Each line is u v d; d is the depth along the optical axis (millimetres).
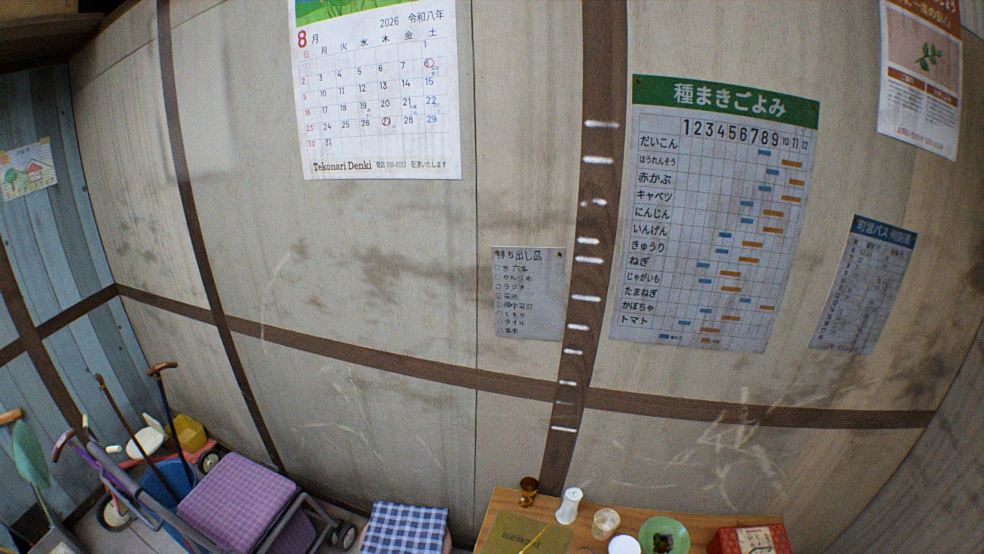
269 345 1154
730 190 546
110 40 887
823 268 519
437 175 730
